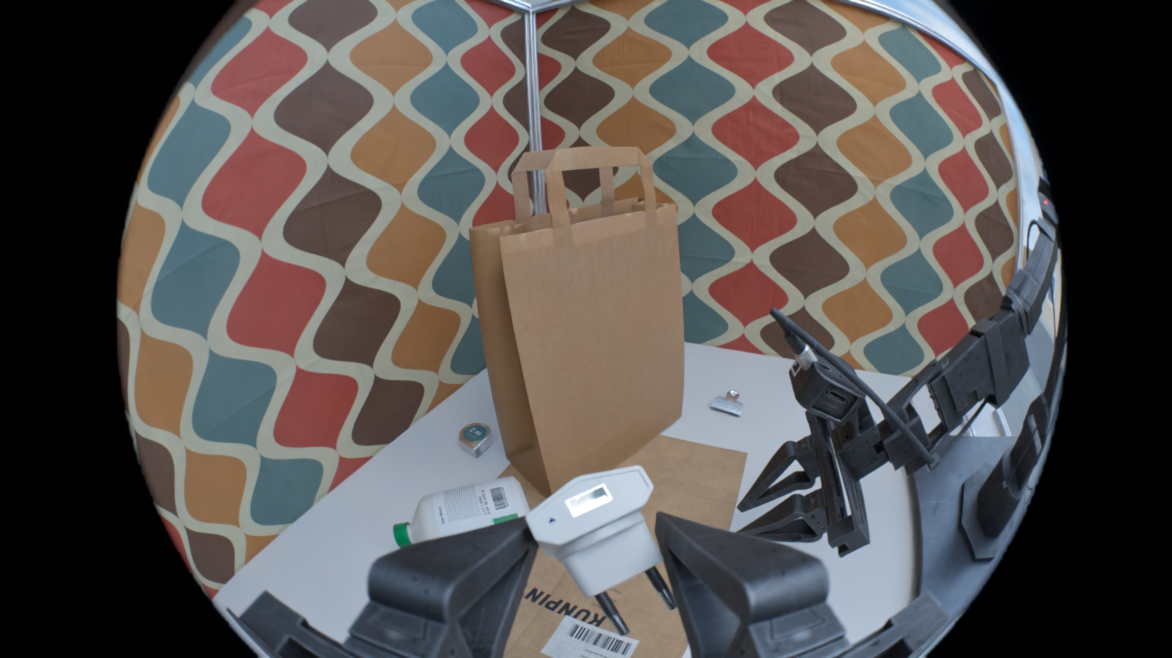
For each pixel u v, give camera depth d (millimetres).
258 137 243
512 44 590
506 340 375
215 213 217
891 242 493
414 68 420
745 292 665
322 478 383
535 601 286
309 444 368
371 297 454
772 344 677
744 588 53
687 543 88
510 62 601
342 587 259
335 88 318
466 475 454
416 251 516
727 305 691
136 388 88
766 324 668
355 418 442
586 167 321
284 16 183
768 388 594
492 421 561
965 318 442
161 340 154
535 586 303
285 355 336
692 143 598
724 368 663
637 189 680
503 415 420
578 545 99
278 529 295
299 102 279
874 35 338
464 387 648
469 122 555
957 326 458
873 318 558
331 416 404
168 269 160
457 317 620
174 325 177
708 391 604
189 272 194
